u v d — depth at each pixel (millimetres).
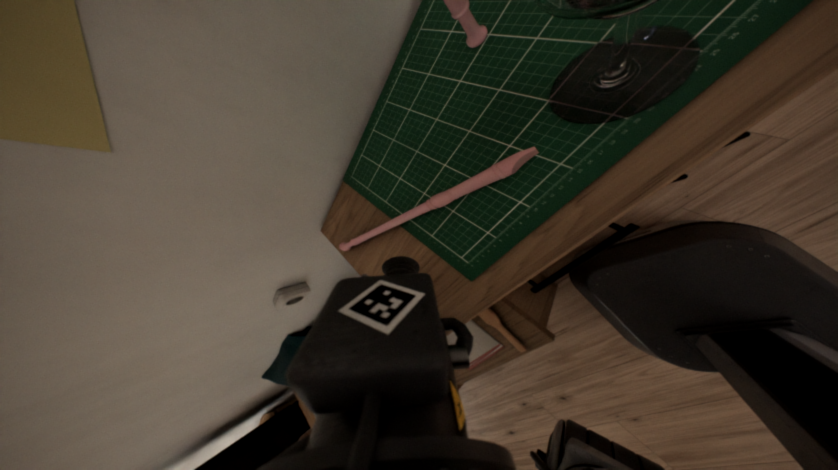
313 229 434
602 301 582
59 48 143
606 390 803
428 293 59
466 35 204
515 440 1044
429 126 240
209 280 374
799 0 103
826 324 386
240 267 394
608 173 153
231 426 1498
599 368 810
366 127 306
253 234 354
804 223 527
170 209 255
